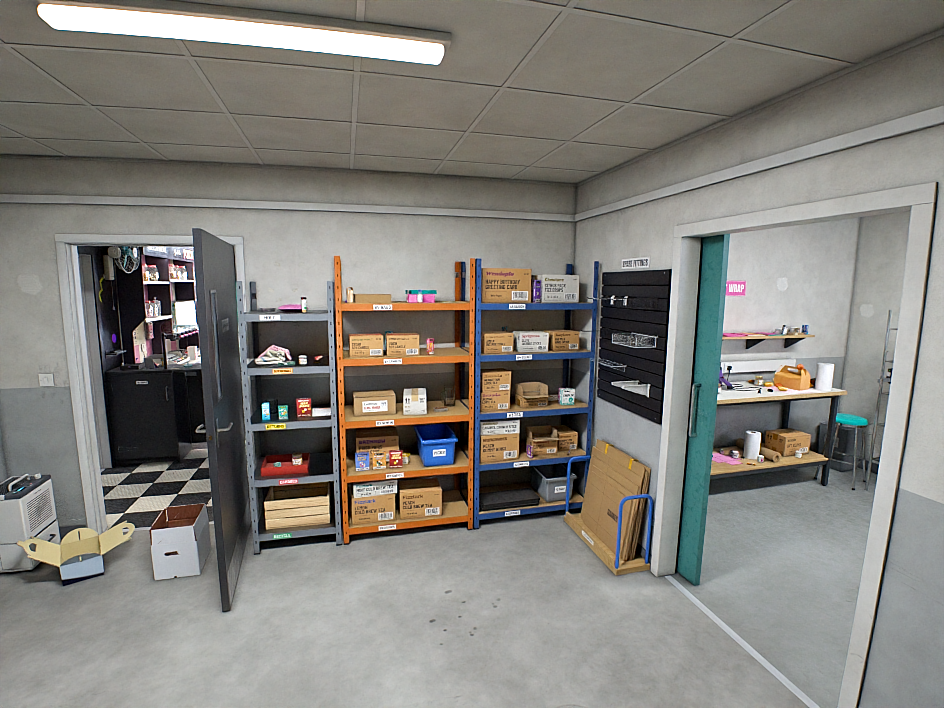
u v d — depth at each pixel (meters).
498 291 3.326
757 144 2.091
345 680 2.093
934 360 1.455
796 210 1.903
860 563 2.975
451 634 2.392
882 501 1.605
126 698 1.952
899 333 1.543
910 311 1.508
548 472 3.988
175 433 4.633
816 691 2.006
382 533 3.390
